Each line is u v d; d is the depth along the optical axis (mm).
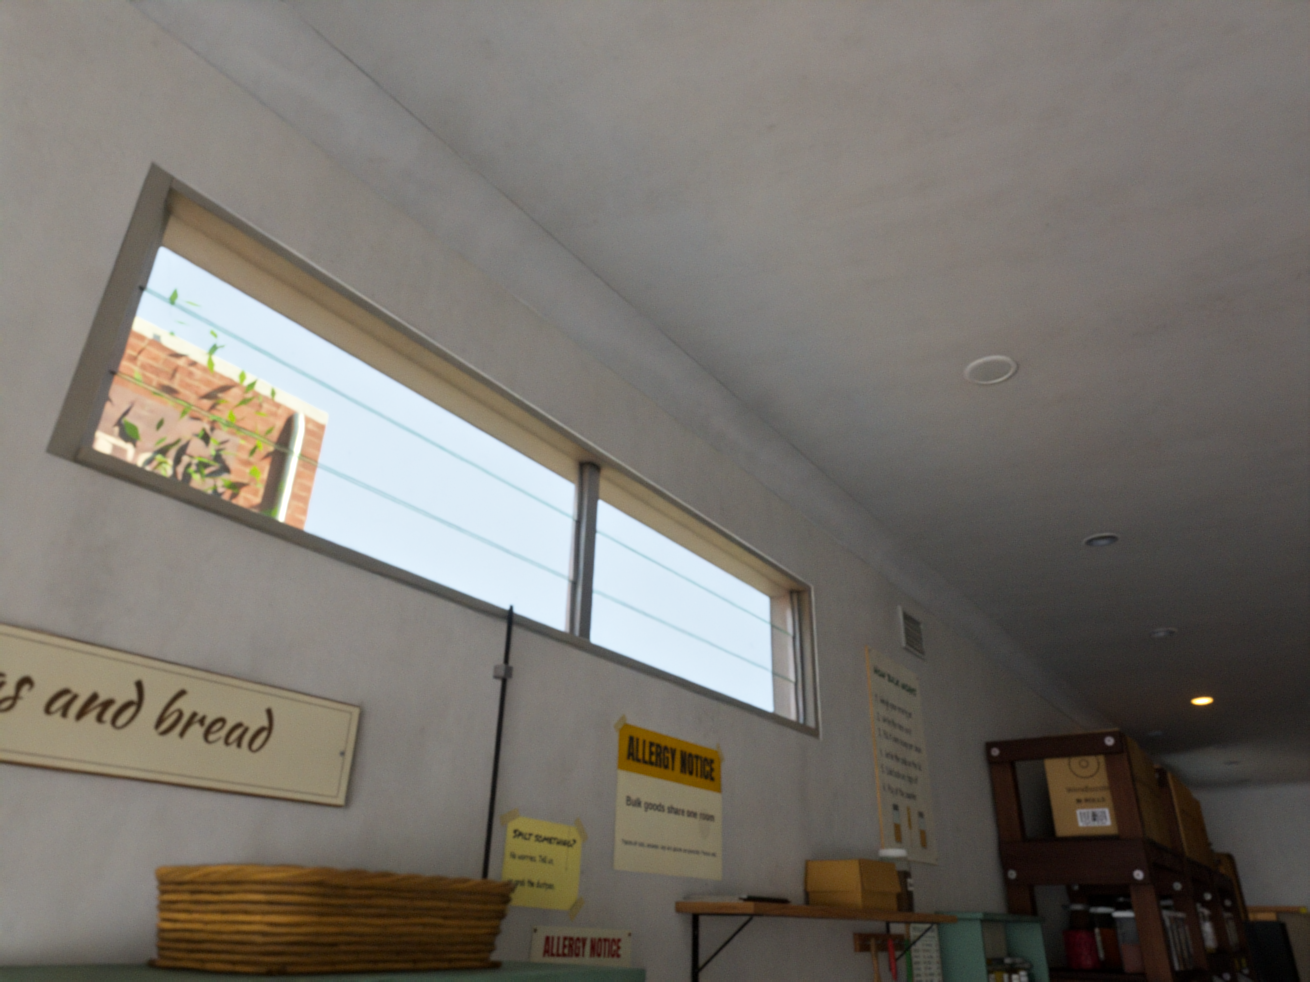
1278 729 6435
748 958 2122
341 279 1587
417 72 1600
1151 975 3395
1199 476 2936
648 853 1905
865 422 2670
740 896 1884
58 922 1012
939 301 2150
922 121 1673
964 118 1665
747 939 2137
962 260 2017
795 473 2930
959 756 3757
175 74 1406
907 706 3365
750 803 2296
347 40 1545
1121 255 1991
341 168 1651
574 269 2060
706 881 2057
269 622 1314
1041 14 1474
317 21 1513
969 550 3546
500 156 1772
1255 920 10125
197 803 1168
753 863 2240
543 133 1718
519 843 1610
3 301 1121
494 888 1144
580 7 1480
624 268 2066
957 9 1469
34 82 1219
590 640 1972
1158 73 1570
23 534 1077
